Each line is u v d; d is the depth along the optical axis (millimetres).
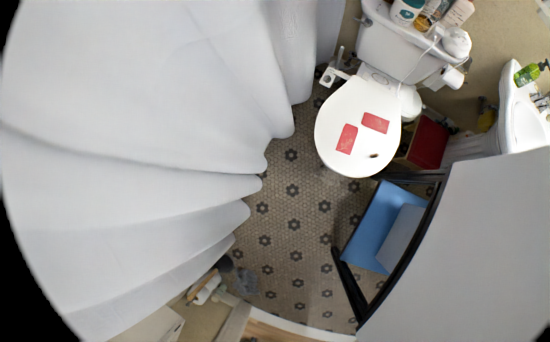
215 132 496
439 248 335
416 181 655
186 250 412
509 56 490
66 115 79
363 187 1179
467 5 422
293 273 1034
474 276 190
